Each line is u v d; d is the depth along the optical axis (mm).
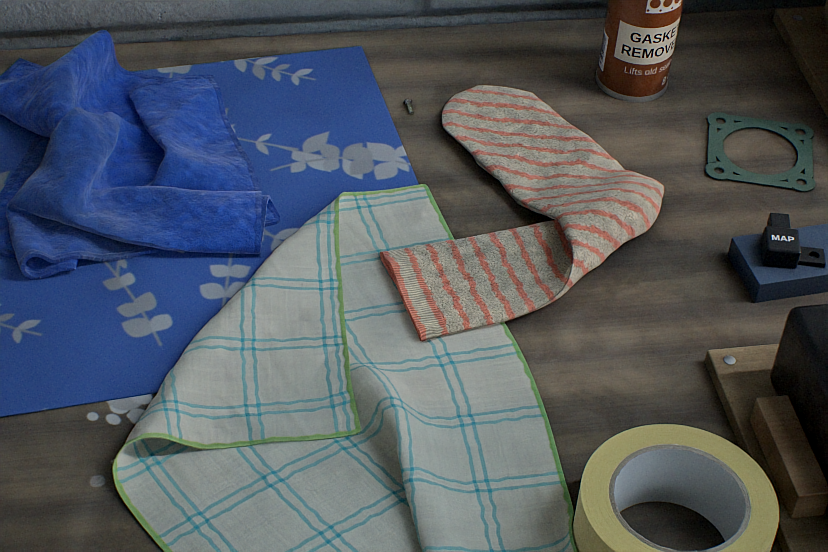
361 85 1326
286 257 1164
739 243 1191
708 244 1216
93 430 1054
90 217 1160
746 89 1355
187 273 1160
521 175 1244
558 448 1066
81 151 1178
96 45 1277
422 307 1136
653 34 1291
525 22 1406
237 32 1393
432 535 992
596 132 1303
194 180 1212
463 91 1317
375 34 1380
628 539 953
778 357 1077
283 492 1025
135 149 1246
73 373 1086
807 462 1024
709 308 1167
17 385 1076
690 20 1422
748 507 975
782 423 1046
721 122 1322
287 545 996
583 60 1371
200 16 1374
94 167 1175
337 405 1073
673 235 1221
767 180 1269
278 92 1314
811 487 1010
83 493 1017
